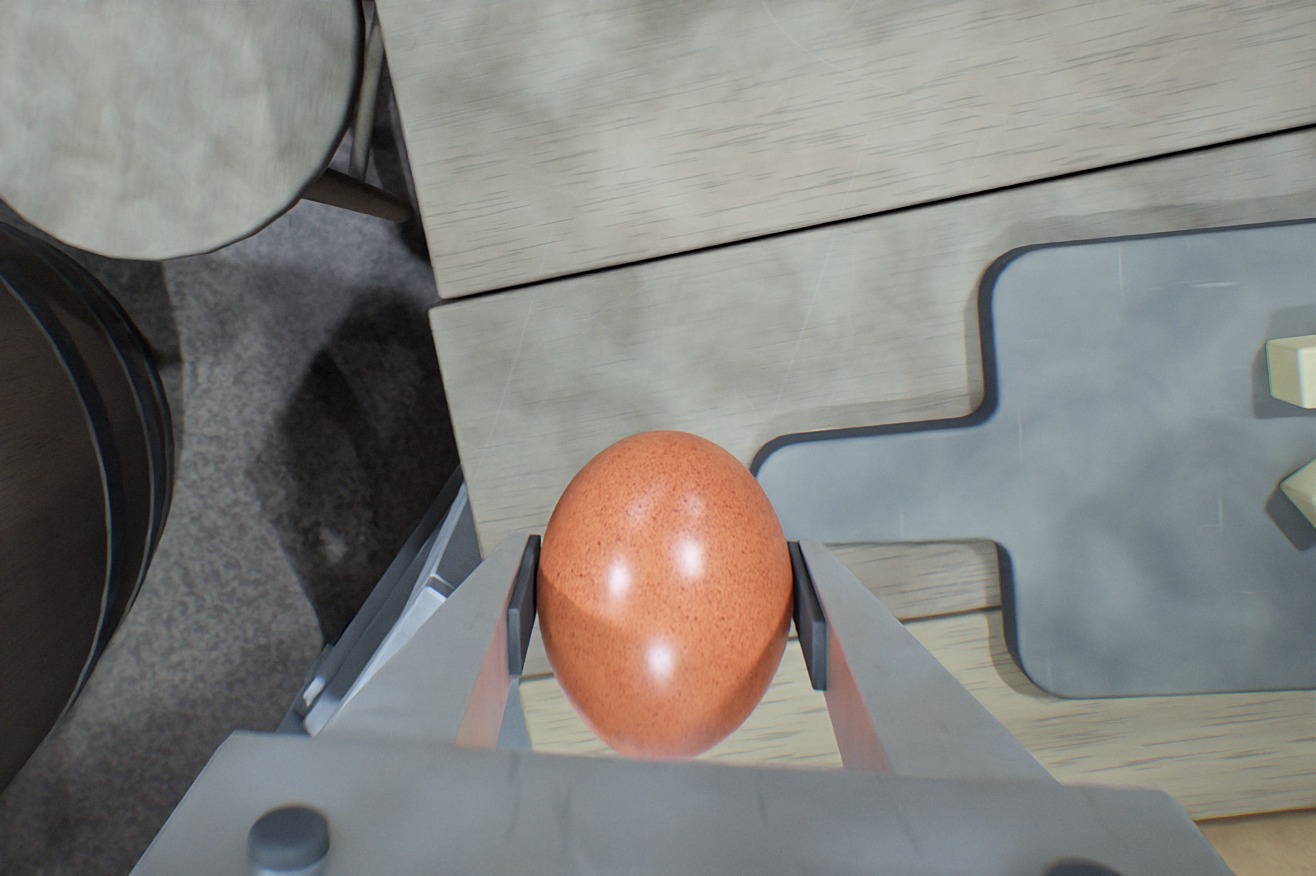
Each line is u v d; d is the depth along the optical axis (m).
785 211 0.406
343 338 1.217
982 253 0.399
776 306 0.409
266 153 0.738
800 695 0.420
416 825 0.082
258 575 1.251
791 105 0.403
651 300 0.415
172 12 0.738
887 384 0.407
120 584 1.008
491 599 0.167
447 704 0.134
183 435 1.249
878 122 0.400
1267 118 0.383
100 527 0.952
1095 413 0.381
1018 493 0.386
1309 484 0.363
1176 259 0.374
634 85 0.409
